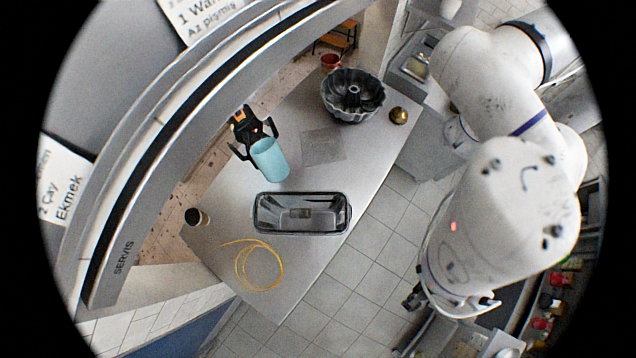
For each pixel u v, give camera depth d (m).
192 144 0.218
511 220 0.074
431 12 0.531
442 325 1.178
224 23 0.129
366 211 1.693
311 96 0.855
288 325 1.417
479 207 0.091
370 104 0.832
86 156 0.094
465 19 0.543
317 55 2.219
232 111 0.251
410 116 0.829
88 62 0.062
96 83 0.077
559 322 0.908
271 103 2.005
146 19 0.083
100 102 0.088
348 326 1.413
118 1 0.054
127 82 0.102
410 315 1.421
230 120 0.478
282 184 0.745
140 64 0.104
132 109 0.105
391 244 1.612
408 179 1.769
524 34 0.117
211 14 0.122
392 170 1.793
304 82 0.880
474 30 0.147
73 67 0.053
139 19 0.078
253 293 0.632
